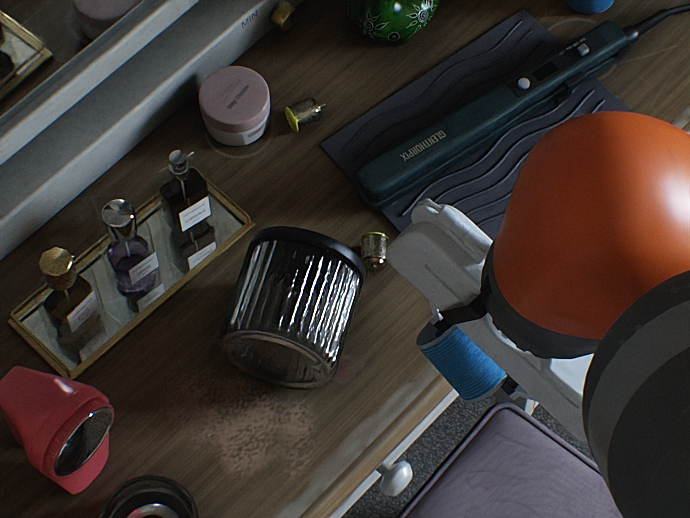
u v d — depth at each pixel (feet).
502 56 4.958
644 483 2.494
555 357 3.471
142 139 4.823
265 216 4.711
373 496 6.944
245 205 4.729
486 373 3.965
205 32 4.816
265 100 4.741
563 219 2.986
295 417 4.412
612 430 2.583
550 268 3.029
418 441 7.061
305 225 4.696
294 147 4.822
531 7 5.056
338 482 4.327
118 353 4.508
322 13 5.052
